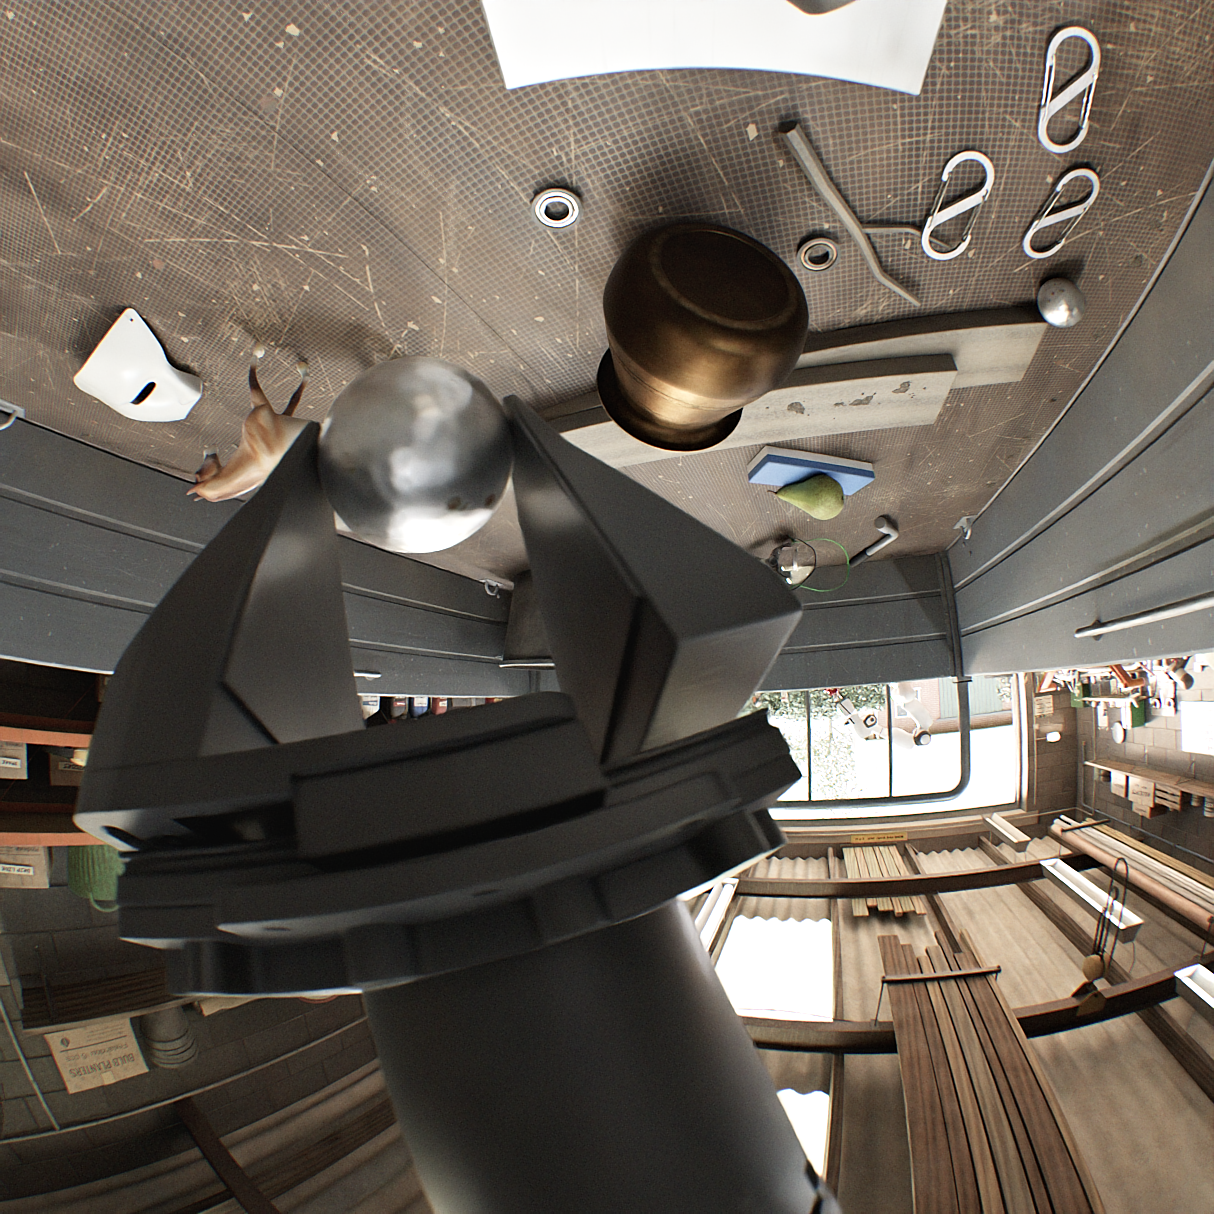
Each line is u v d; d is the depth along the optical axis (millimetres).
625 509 68
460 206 227
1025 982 1741
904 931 3050
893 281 262
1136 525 280
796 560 820
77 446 359
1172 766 2123
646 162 203
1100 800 3273
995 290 250
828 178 193
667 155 197
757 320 217
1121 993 927
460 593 1154
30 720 794
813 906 3961
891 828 4967
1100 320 233
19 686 786
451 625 1110
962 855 4235
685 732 71
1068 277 208
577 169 207
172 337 270
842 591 1080
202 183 152
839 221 229
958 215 197
